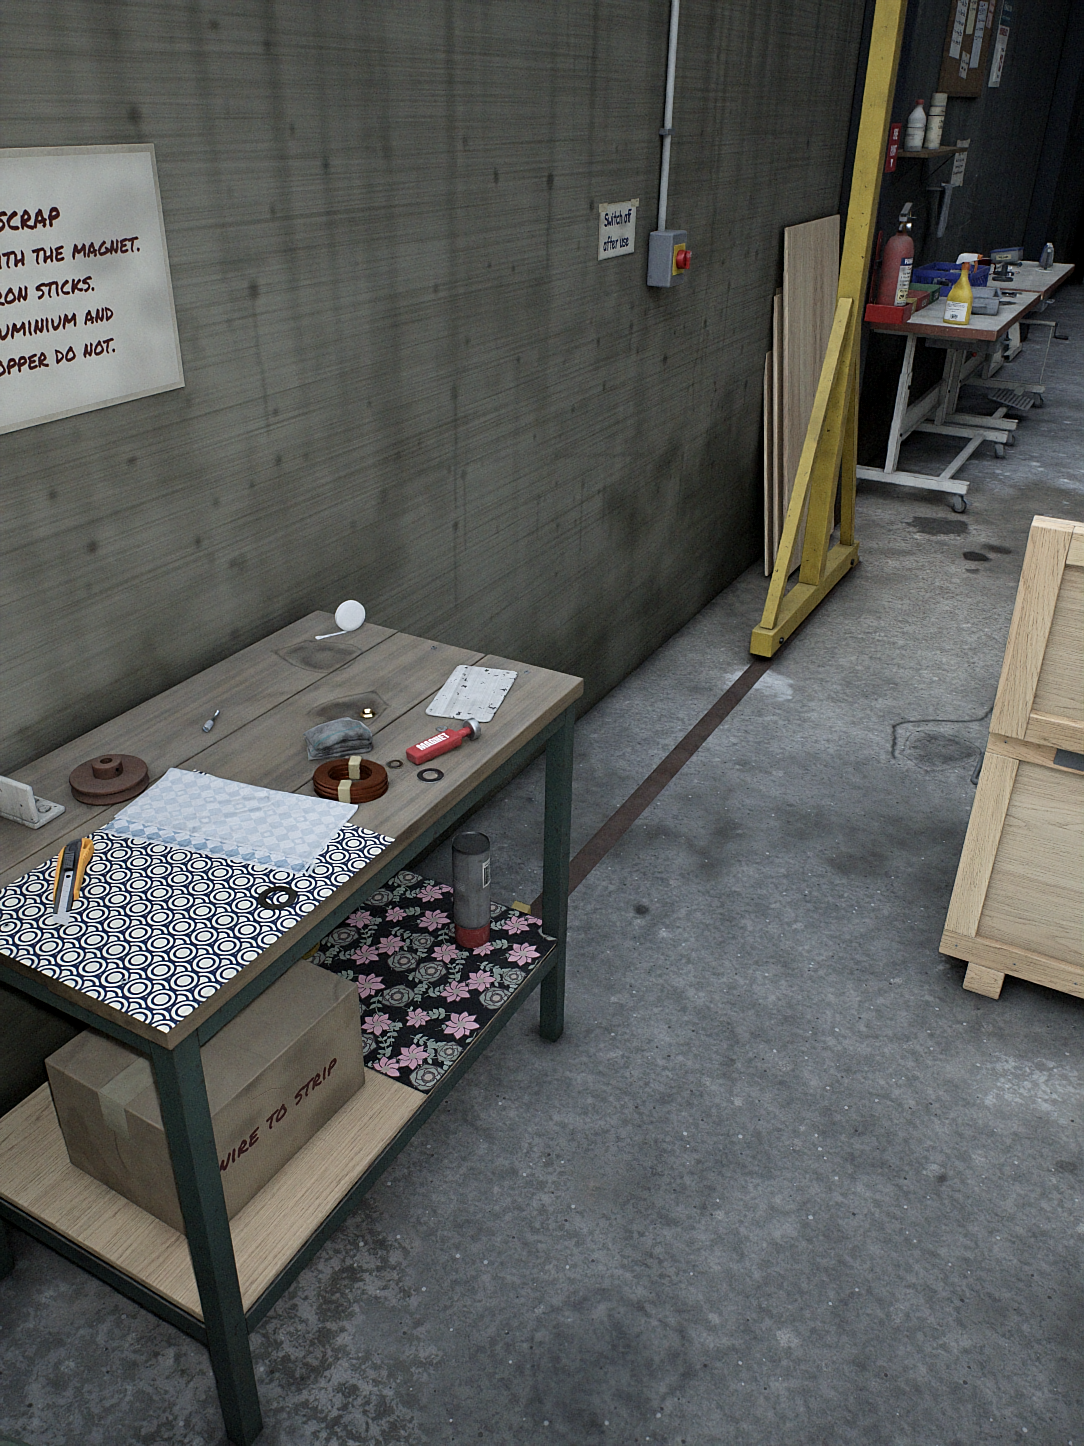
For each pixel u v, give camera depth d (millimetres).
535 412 2650
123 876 1372
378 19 1870
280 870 1386
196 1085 1233
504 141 2270
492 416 2488
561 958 2111
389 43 1907
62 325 1488
